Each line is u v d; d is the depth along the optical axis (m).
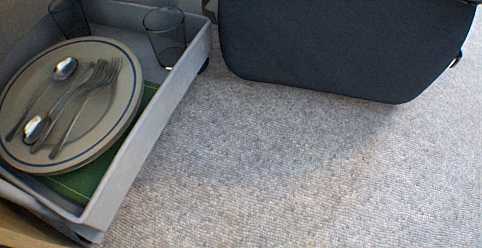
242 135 0.511
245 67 0.501
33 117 0.394
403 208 0.433
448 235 0.400
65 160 0.337
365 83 0.466
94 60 0.450
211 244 0.409
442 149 0.493
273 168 0.477
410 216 0.425
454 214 0.420
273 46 0.442
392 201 0.441
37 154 0.344
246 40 0.442
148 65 0.482
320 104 0.548
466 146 0.495
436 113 0.540
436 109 0.545
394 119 0.531
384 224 0.420
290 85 0.535
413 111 0.542
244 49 0.460
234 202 0.446
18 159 0.335
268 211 0.438
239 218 0.432
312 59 0.446
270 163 0.482
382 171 0.472
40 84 0.431
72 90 0.423
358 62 0.426
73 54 0.451
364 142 0.503
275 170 0.475
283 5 0.371
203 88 0.567
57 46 0.456
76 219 0.273
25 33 0.488
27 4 0.463
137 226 0.421
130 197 0.446
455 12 0.310
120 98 0.395
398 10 0.334
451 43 0.349
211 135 0.510
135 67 0.422
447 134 0.511
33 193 0.285
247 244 0.410
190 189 0.456
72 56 0.451
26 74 0.425
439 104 0.553
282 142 0.503
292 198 0.449
